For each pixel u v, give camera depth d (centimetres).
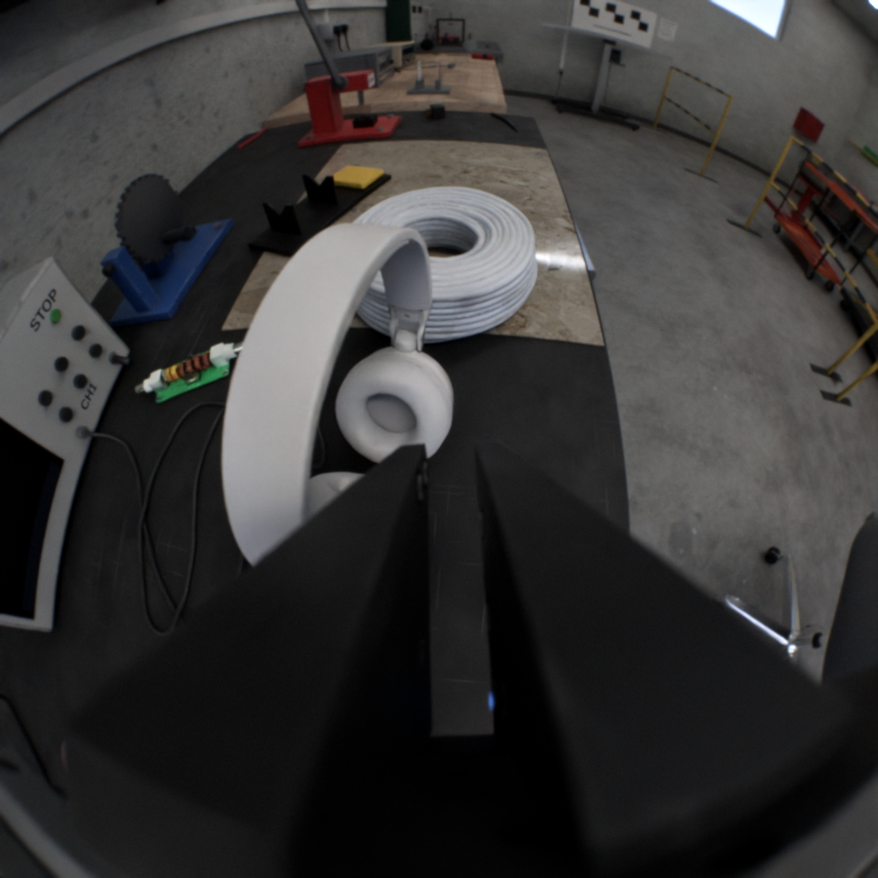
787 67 132.3
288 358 8.5
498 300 26.6
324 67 65.3
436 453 25.8
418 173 43.2
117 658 18.0
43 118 12.6
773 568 98.0
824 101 137.9
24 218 18.6
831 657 36.8
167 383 27.7
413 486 7.0
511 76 291.7
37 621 15.4
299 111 66.3
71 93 14.4
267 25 46.1
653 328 143.8
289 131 57.7
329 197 37.5
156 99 31.7
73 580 20.2
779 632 71.9
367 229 11.0
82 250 31.8
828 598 88.7
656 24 173.6
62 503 21.1
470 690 19.2
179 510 23.7
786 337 148.9
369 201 39.8
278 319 8.7
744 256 180.8
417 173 43.2
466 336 28.8
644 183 212.6
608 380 28.5
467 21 225.6
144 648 18.8
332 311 8.7
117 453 25.6
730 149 294.9
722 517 107.9
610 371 28.9
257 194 43.5
